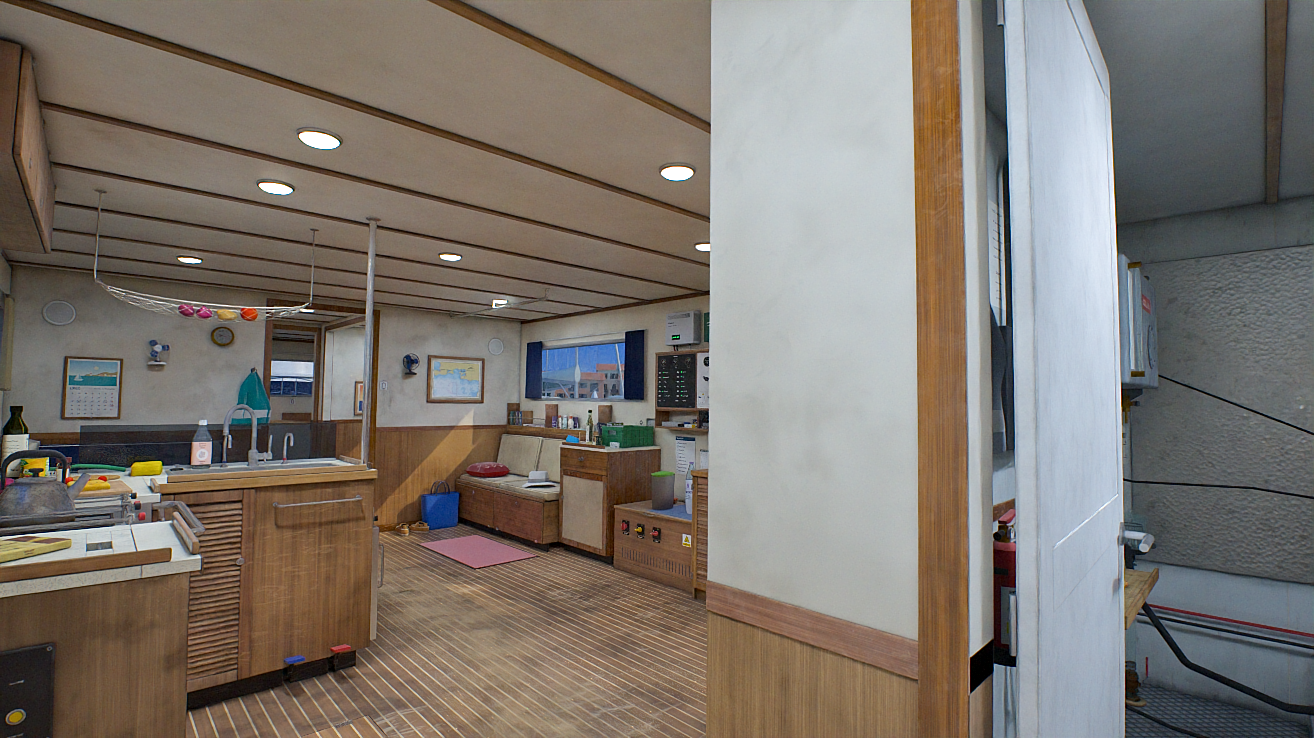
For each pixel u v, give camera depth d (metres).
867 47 0.765
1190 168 2.070
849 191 0.776
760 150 0.883
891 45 0.742
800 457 0.812
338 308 5.240
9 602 1.021
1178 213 2.561
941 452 0.674
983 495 0.687
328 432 6.794
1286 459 2.296
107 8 1.269
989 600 0.694
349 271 3.988
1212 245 2.501
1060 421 0.789
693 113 1.752
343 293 4.878
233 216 2.791
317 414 6.896
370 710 2.325
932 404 0.684
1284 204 2.343
